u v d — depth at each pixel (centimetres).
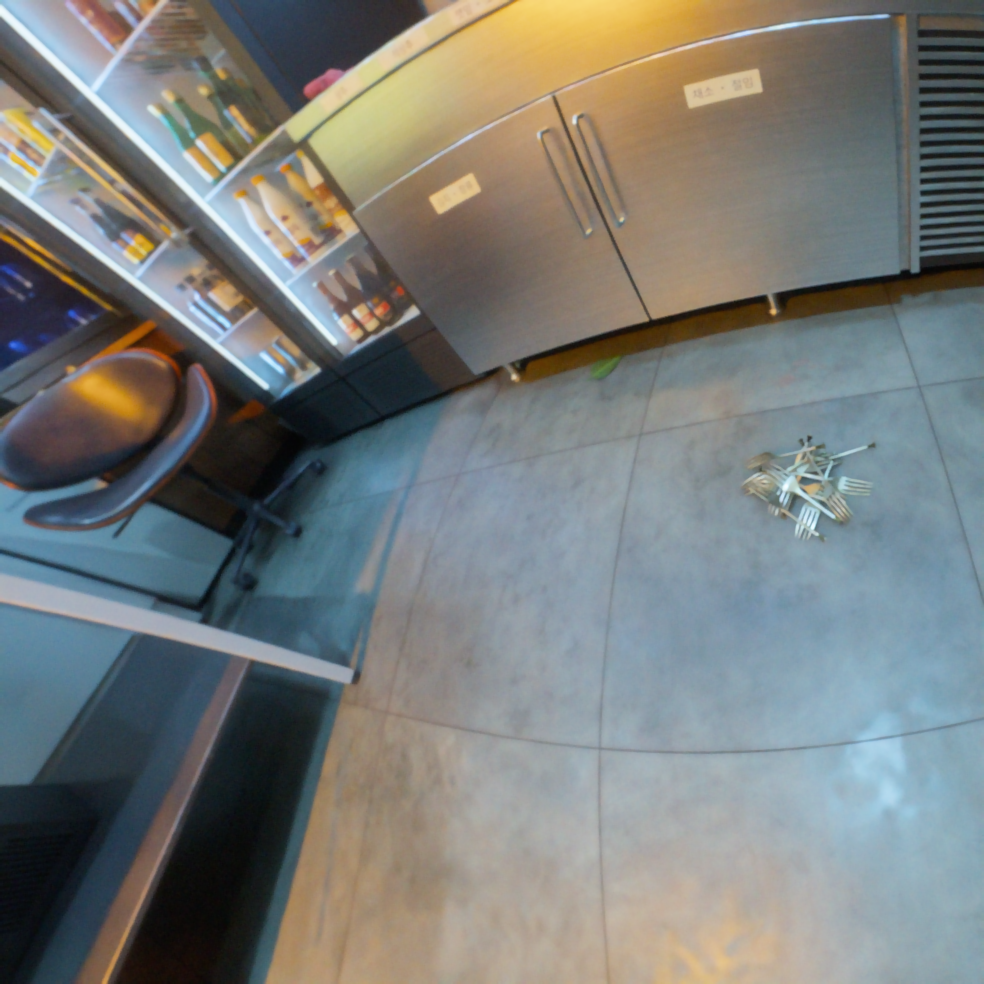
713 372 91.7
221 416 68.8
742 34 46.7
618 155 58.2
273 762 34.9
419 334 82.2
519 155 52.1
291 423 86.7
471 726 46.9
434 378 95.4
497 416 92.8
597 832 39.4
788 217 74.9
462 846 34.7
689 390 88.9
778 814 42.2
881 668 53.1
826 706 50.5
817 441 77.2
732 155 63.2
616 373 96.0
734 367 91.9
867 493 69.8
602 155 57.3
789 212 74.1
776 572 62.7
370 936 22.6
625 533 68.6
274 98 28.1
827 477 72.3
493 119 46.7
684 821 41.4
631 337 104.8
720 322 103.4
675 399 87.7
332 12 31.7
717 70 50.7
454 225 57.1
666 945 30.6
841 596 59.7
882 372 86.6
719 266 80.9
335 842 29.7
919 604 58.0
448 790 39.7
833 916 33.9
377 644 54.3
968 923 32.0
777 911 34.3
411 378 92.4
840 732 48.4
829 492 65.7
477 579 64.0
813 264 84.2
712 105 55.3
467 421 93.7
